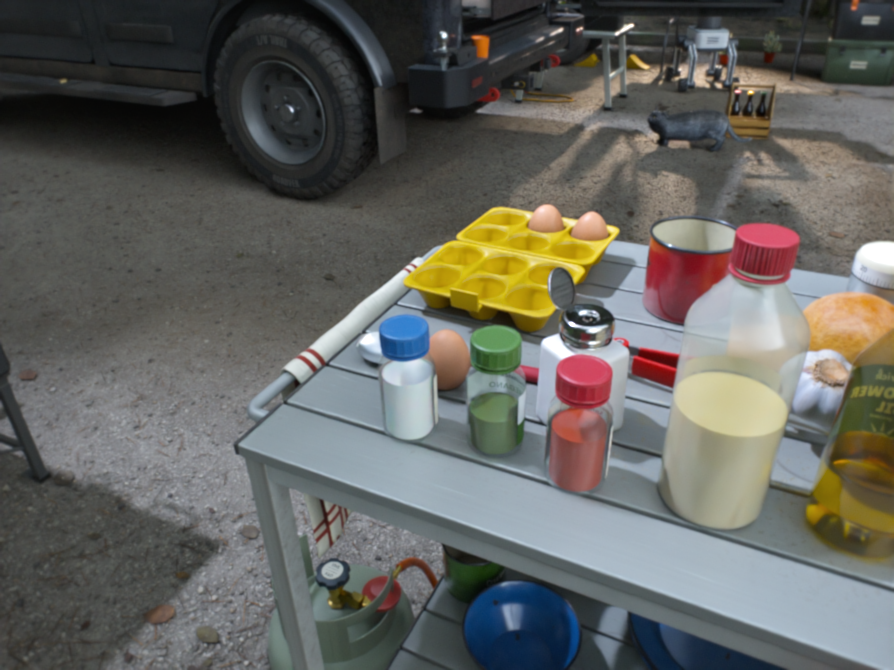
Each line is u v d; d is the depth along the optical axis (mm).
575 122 4498
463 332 686
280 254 2877
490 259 753
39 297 2604
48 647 1350
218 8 3253
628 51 6572
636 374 603
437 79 2825
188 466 1783
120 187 3638
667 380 587
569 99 5033
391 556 1517
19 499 1697
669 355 600
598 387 447
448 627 908
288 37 2984
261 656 1322
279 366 2166
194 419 1949
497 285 716
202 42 3385
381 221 3153
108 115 4983
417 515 491
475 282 720
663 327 687
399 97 3118
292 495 1685
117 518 1635
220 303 2526
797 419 533
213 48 3340
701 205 3218
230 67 3192
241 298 2556
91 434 1904
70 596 1450
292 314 2444
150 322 2422
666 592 422
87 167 3951
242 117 3314
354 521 1608
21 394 2074
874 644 389
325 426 566
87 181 3742
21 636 1372
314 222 3164
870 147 3892
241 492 1698
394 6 2869
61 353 2264
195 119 4820
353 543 1549
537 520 474
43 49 3894
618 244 853
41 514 1650
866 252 676
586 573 443
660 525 467
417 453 535
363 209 3286
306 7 3121
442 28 2864
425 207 3287
